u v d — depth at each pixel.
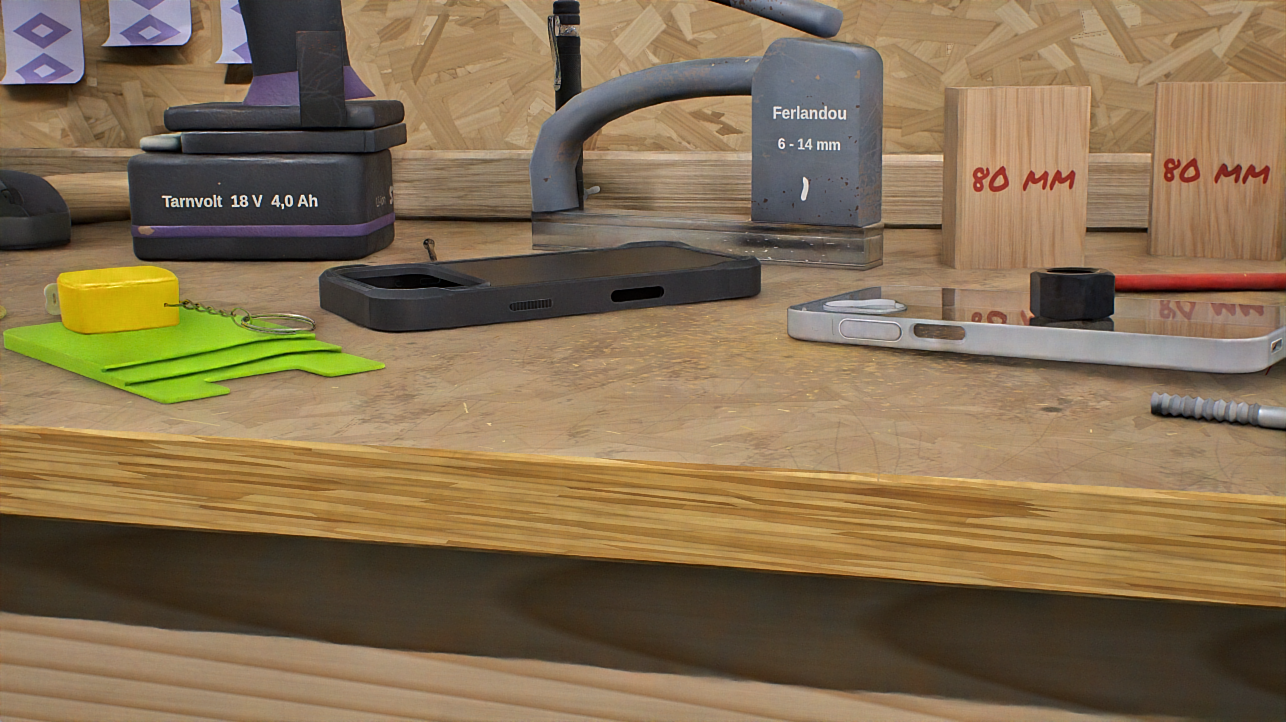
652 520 0.407
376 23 1.028
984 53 0.934
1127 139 0.922
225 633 0.474
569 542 0.414
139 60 1.077
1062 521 0.380
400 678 0.461
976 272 0.721
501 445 0.423
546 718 0.452
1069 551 0.381
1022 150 0.723
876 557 0.394
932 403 0.465
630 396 0.480
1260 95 0.735
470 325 0.600
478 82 1.018
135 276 0.573
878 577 0.395
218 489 0.439
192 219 0.786
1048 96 0.719
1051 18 0.921
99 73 1.087
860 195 0.723
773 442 0.423
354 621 0.462
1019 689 0.414
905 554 0.392
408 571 0.454
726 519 0.402
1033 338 0.507
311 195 0.779
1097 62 0.919
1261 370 0.477
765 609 0.428
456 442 0.427
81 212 0.948
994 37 0.931
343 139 0.776
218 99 1.067
